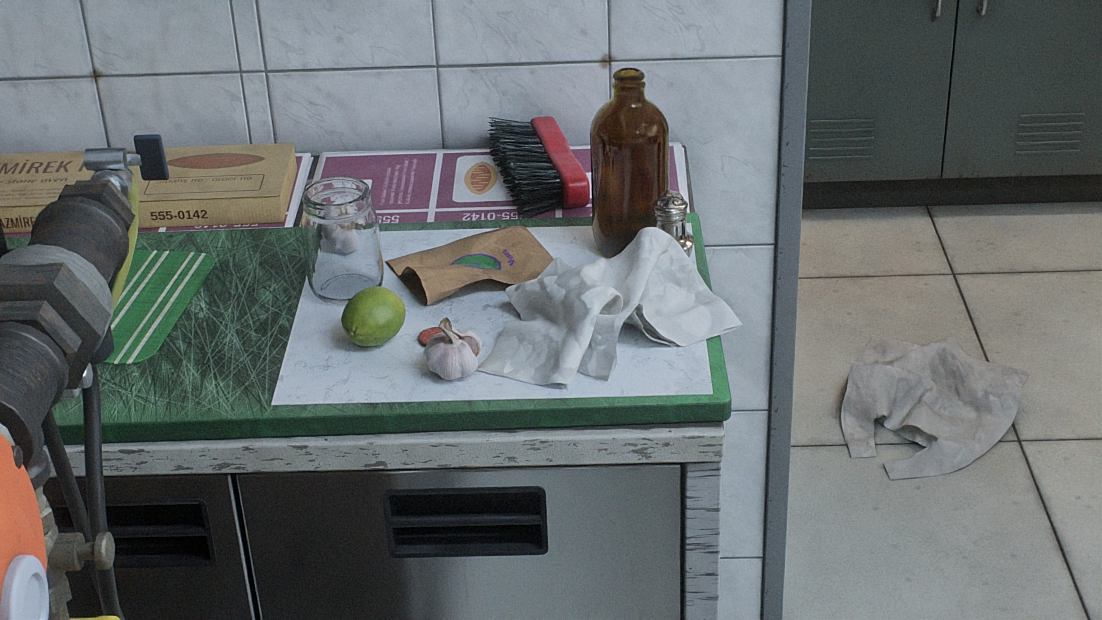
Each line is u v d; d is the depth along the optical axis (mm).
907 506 2831
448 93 2036
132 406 1564
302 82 2030
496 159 2029
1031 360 3203
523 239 1794
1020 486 2868
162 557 1643
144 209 1897
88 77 2030
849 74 3515
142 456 1552
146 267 1790
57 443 762
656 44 2001
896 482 2890
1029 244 3591
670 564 1634
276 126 2061
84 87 2036
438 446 1544
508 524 1607
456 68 2019
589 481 1581
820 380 3169
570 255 1781
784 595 2648
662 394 1548
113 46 2007
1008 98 3541
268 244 1828
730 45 2001
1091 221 3669
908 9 3438
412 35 1997
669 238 1668
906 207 3756
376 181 1988
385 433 1553
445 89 2034
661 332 1637
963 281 3467
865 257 3567
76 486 780
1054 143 3592
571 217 1857
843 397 3118
